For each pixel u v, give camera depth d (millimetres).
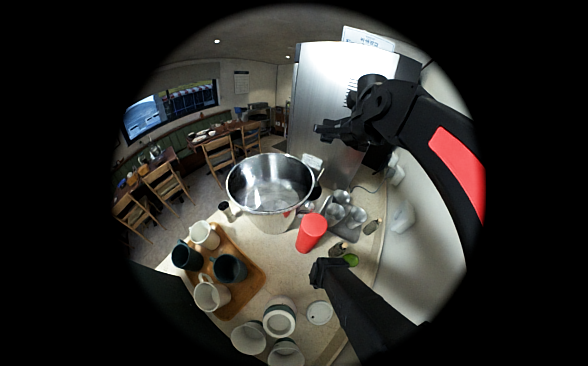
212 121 1881
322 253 357
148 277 83
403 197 343
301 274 304
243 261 303
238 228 383
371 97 94
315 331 178
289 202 473
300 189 388
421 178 260
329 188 556
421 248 154
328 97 315
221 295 175
